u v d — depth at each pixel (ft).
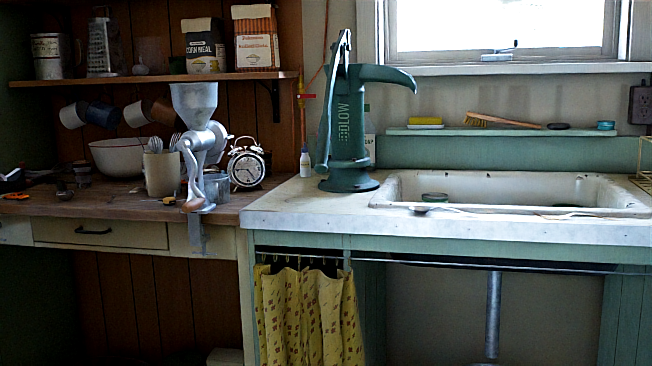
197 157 4.436
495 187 5.302
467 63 5.510
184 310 6.965
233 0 5.988
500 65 5.283
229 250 4.817
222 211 4.551
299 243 4.297
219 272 6.722
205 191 4.744
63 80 5.887
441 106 5.660
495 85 5.485
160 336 7.144
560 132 5.159
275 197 4.707
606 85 5.226
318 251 6.333
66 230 5.209
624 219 3.711
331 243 4.229
